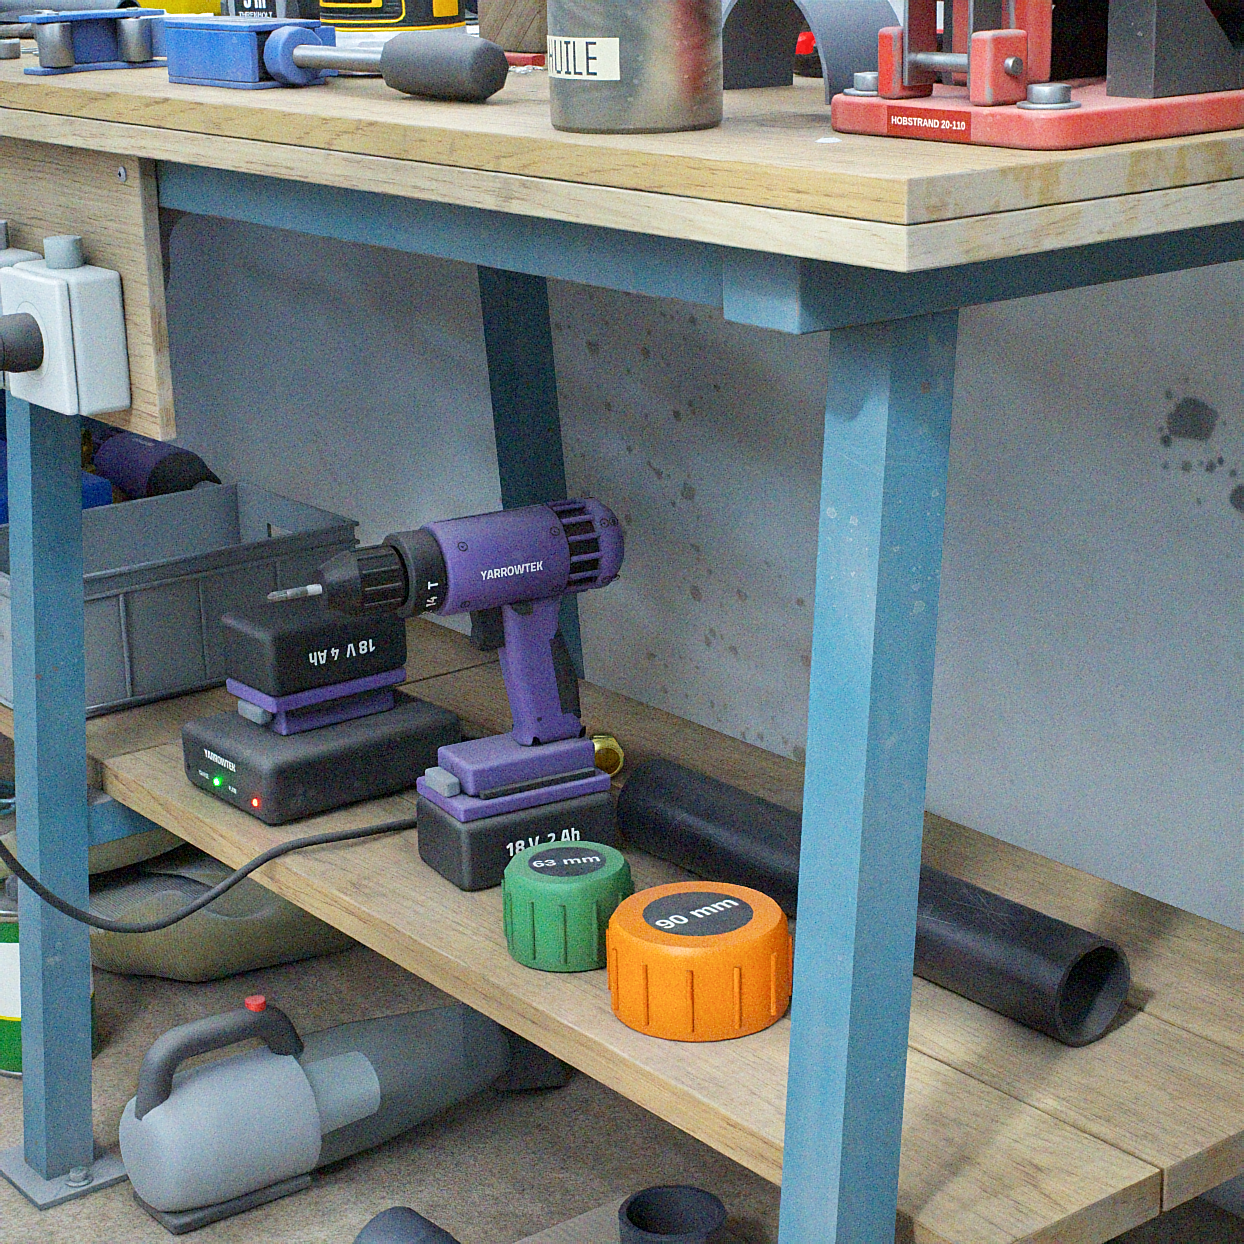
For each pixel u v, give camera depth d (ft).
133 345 5.092
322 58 4.506
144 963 7.519
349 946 7.764
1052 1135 4.301
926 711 3.770
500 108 4.114
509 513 5.323
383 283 8.369
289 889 5.582
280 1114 6.188
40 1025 6.281
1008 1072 4.529
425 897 5.374
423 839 5.512
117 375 5.104
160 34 5.240
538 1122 6.650
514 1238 6.087
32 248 5.385
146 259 4.977
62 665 6.083
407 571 5.348
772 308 3.454
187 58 4.752
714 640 7.313
